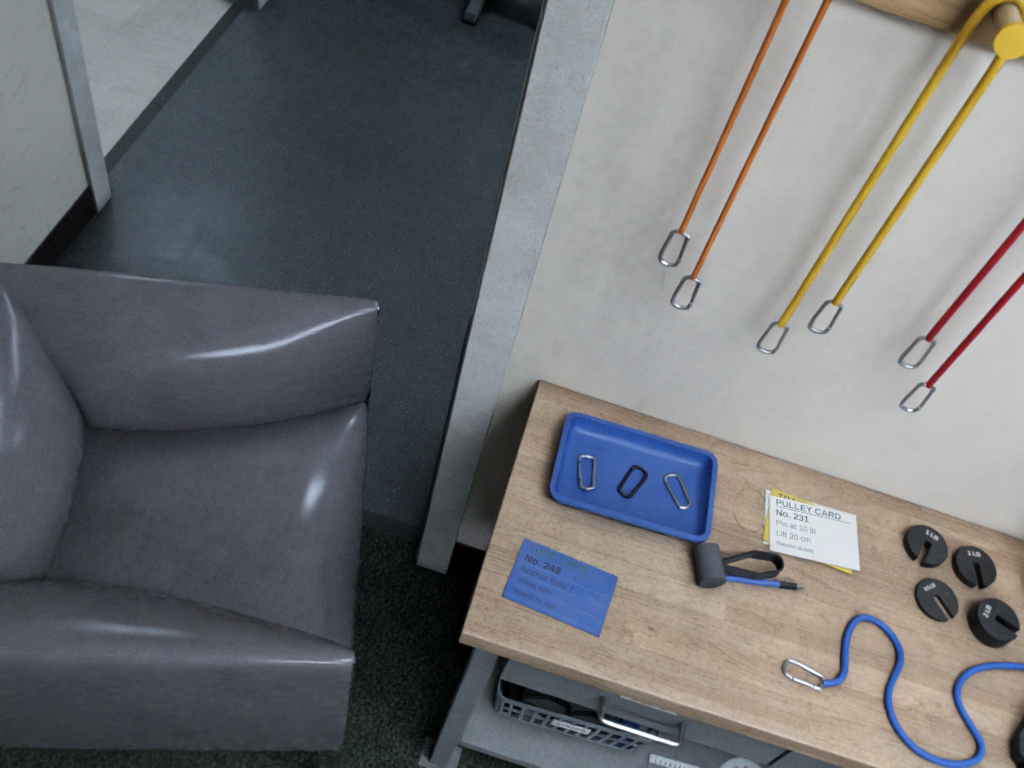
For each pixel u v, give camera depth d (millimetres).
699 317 1430
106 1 3207
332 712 1512
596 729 1907
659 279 1392
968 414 1446
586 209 1325
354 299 1748
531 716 1835
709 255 1334
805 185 1208
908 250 1244
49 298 1633
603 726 1785
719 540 1516
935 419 1471
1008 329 1302
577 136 1237
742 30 1072
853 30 1041
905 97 1085
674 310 1432
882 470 1595
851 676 1424
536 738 1877
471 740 1850
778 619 1455
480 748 1849
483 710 1888
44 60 2216
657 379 1560
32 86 2202
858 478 1627
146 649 1318
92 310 1641
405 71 3304
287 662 1351
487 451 1841
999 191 1146
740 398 1546
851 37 1047
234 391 1728
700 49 1102
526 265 1416
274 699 1438
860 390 1464
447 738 1845
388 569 2234
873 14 1022
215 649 1337
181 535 1654
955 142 1112
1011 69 1030
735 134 1177
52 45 2227
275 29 3297
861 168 1169
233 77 3112
